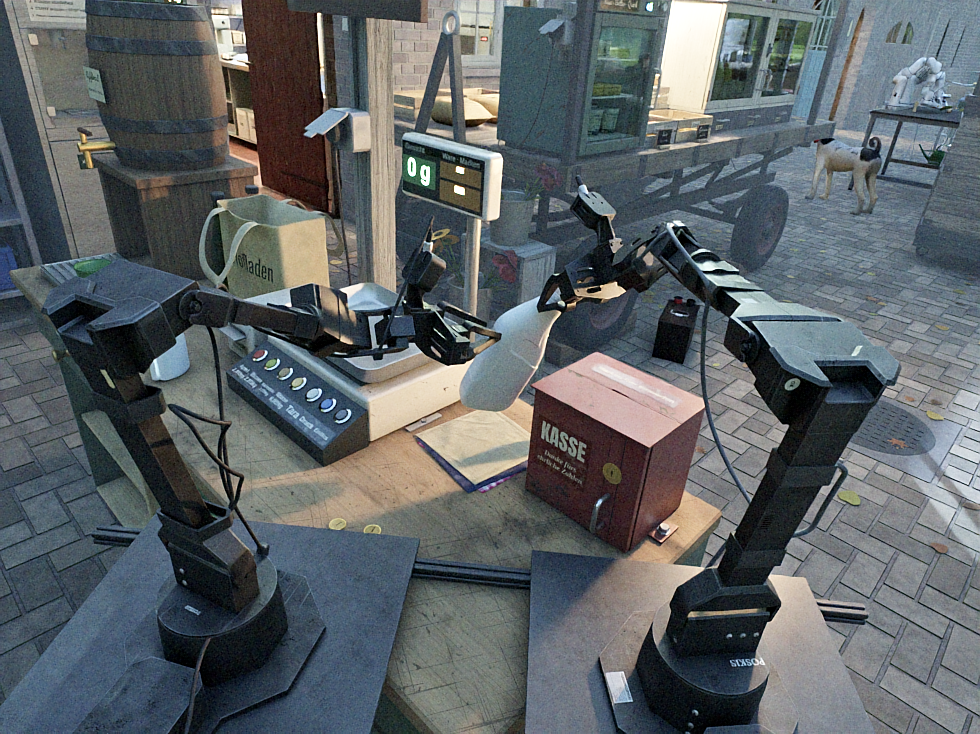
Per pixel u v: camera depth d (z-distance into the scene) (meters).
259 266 1.499
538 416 0.969
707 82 3.489
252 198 1.596
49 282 1.643
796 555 2.161
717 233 5.554
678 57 3.557
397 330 0.805
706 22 3.396
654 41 2.737
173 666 0.645
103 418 1.926
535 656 0.744
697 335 3.670
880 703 1.699
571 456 0.945
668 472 0.933
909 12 12.965
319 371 1.166
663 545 0.955
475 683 0.738
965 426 2.982
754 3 3.481
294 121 5.226
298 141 5.279
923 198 7.401
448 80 5.223
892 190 7.692
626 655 0.743
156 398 0.523
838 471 2.606
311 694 0.685
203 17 1.537
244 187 1.710
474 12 5.198
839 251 5.331
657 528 0.978
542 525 0.975
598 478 0.920
